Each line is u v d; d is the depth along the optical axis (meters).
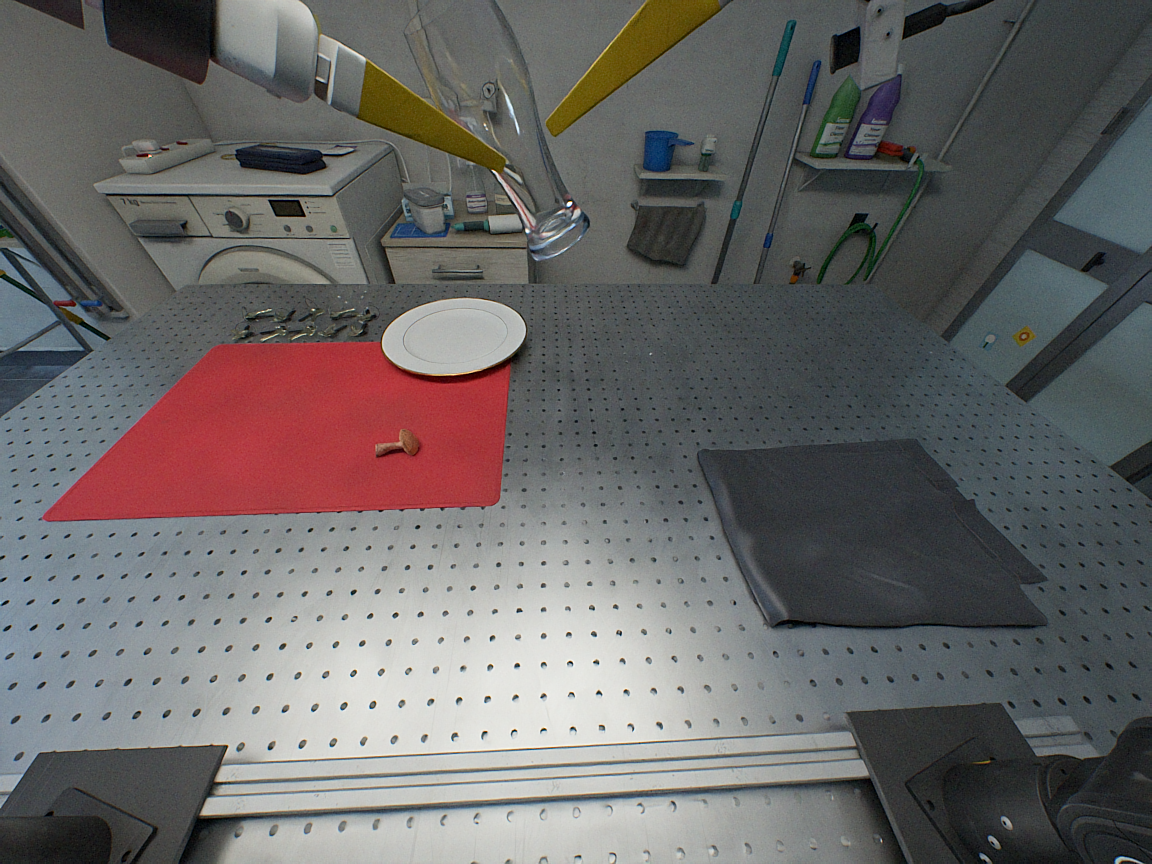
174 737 0.325
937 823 0.269
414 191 1.257
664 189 1.563
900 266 1.828
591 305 0.858
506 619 0.397
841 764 0.299
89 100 1.015
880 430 0.602
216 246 1.103
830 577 0.426
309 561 0.435
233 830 0.288
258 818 0.293
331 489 0.501
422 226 1.269
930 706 0.354
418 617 0.396
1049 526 0.487
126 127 1.106
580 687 0.357
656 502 0.500
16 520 0.462
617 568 0.437
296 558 0.437
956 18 1.238
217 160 1.159
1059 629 0.401
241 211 1.032
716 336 0.781
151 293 1.174
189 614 0.393
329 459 0.536
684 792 0.308
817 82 1.342
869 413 0.629
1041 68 1.332
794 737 0.310
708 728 0.338
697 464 0.546
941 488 0.523
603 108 1.373
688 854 0.285
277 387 0.640
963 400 0.658
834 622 0.391
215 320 0.783
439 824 0.293
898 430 0.603
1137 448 1.018
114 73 1.075
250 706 0.341
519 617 0.398
